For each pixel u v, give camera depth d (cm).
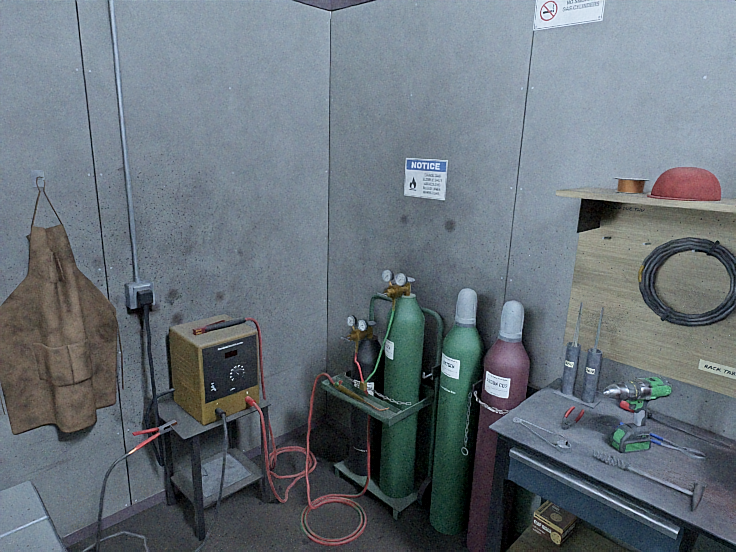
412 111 228.2
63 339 186.0
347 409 299.5
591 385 173.3
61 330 185.6
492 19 193.3
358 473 257.3
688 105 152.4
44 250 178.3
